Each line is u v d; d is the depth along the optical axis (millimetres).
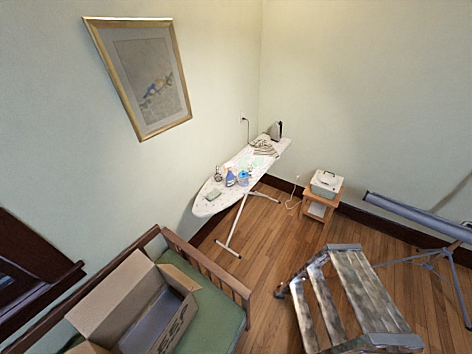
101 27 824
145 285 1160
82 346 912
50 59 748
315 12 1475
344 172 1994
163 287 1305
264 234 2108
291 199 2500
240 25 1497
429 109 1414
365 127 1673
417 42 1289
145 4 936
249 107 1996
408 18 1262
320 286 1229
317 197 1905
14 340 988
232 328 1141
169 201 1471
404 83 1409
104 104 916
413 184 1714
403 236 2004
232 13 1393
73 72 803
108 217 1115
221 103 1600
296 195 2526
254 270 1817
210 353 1067
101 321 982
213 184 1521
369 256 1905
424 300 1646
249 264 1861
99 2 809
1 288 921
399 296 1659
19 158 767
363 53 1441
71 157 883
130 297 1087
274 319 1538
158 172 1292
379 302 979
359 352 961
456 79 1288
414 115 1469
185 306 1039
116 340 1109
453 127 1404
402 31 1298
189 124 1380
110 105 936
